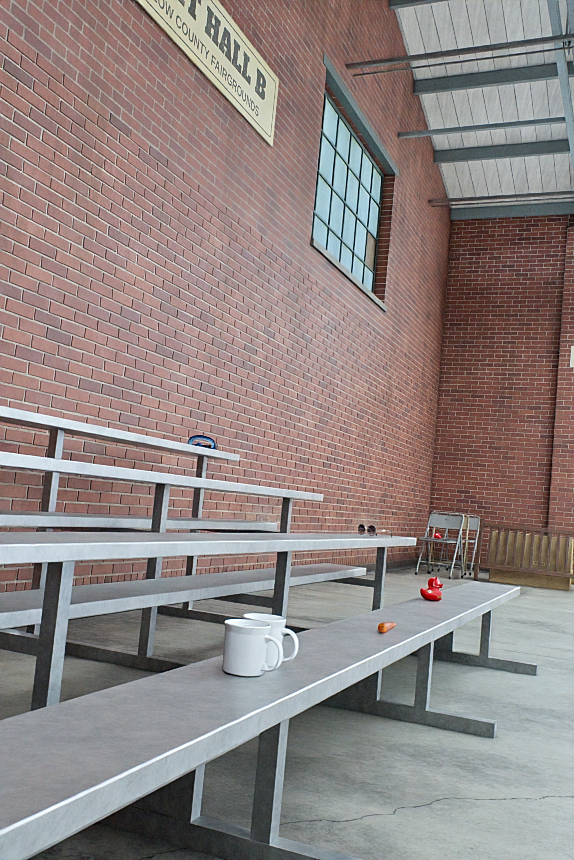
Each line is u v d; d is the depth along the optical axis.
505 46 7.305
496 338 12.043
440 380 12.299
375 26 8.656
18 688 2.845
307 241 7.243
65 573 1.911
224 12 5.602
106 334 4.601
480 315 12.174
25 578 4.081
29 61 3.916
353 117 8.332
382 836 1.850
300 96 6.926
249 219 6.164
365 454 9.135
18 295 3.932
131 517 3.640
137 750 1.036
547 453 11.578
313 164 7.286
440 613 2.821
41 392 4.126
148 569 3.382
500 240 12.187
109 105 4.510
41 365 4.115
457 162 11.406
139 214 4.830
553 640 5.338
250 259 6.217
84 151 4.329
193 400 5.531
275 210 6.596
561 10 8.840
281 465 6.968
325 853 1.612
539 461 11.604
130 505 4.911
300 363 7.241
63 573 1.904
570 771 2.483
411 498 11.126
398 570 10.510
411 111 10.112
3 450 3.893
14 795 0.852
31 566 4.125
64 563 1.906
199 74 5.379
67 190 4.220
